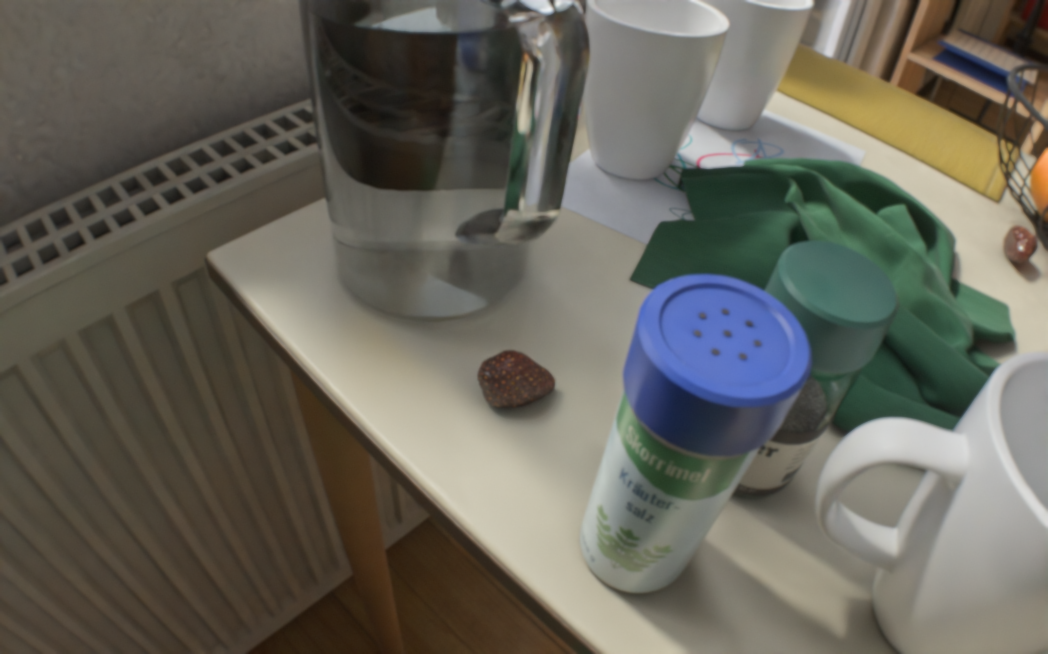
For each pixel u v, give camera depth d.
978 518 0.160
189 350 0.439
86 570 0.472
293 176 0.429
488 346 0.315
